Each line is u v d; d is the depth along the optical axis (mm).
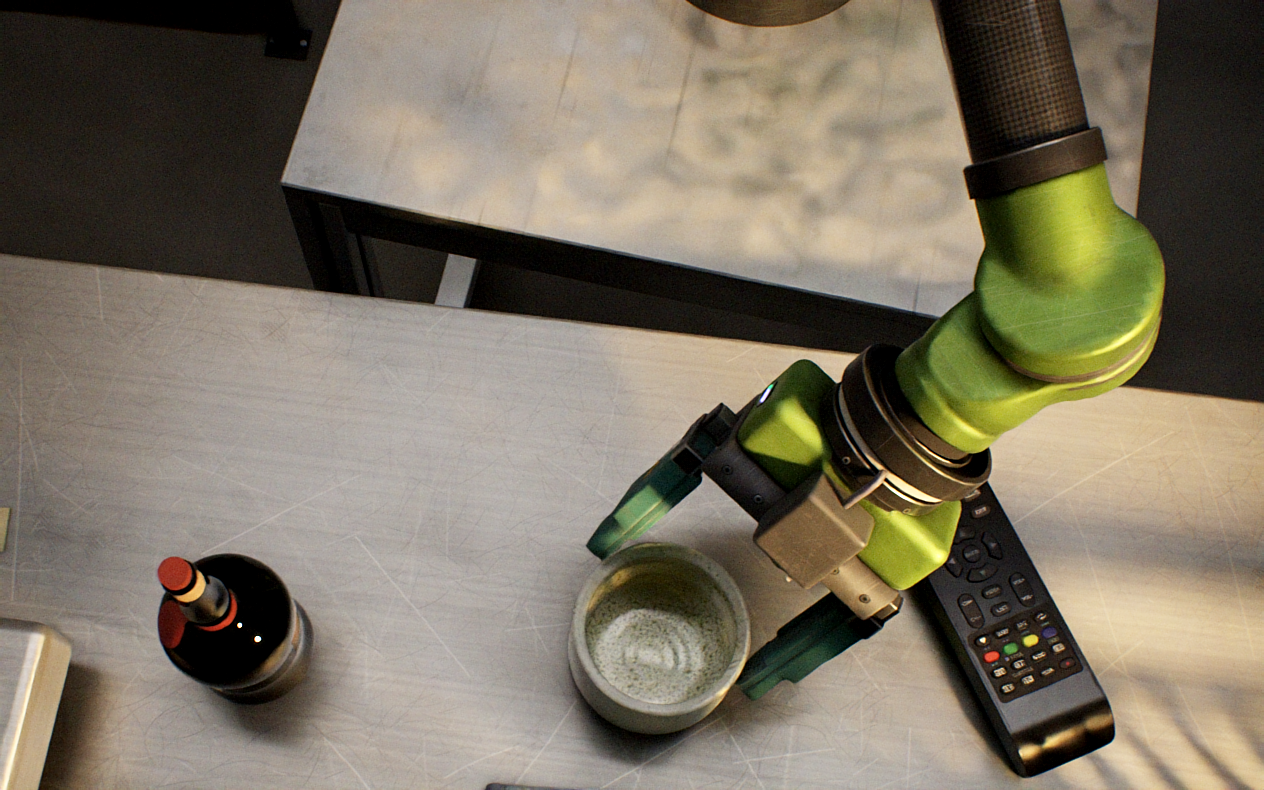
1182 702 664
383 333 736
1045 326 460
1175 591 683
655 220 879
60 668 633
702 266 868
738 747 660
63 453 716
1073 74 457
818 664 589
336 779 658
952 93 908
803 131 900
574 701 669
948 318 501
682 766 658
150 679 675
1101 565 688
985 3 450
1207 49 1828
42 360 733
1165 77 1815
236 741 665
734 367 726
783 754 659
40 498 707
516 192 887
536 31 929
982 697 655
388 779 657
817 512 514
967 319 498
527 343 733
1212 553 689
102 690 674
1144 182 1762
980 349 493
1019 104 454
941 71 914
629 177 890
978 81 459
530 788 651
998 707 643
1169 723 661
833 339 1695
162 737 666
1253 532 692
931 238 872
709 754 659
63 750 664
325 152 899
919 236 873
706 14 931
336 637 681
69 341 737
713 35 926
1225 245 1731
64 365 732
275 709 669
